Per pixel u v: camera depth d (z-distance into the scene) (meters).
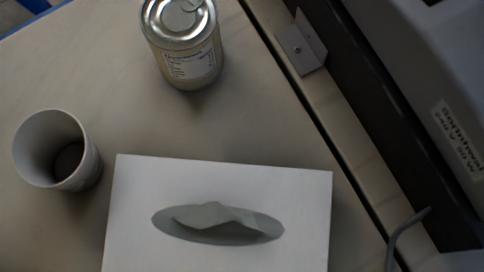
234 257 0.476
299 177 0.494
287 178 0.494
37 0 1.368
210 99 0.567
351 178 0.559
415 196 0.513
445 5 0.374
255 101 0.567
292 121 0.562
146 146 0.554
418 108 0.433
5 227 0.532
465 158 0.396
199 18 0.474
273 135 0.558
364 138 0.558
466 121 0.368
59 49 0.581
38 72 0.574
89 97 0.567
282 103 0.566
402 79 0.434
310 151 0.554
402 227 0.488
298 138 0.557
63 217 0.535
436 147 0.443
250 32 0.586
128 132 0.558
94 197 0.541
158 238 0.480
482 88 0.355
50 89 0.569
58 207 0.538
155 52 0.493
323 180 0.494
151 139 0.556
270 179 0.494
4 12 1.577
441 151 0.432
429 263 0.526
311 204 0.488
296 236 0.481
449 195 0.435
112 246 0.478
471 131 0.368
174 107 0.565
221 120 0.561
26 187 0.543
